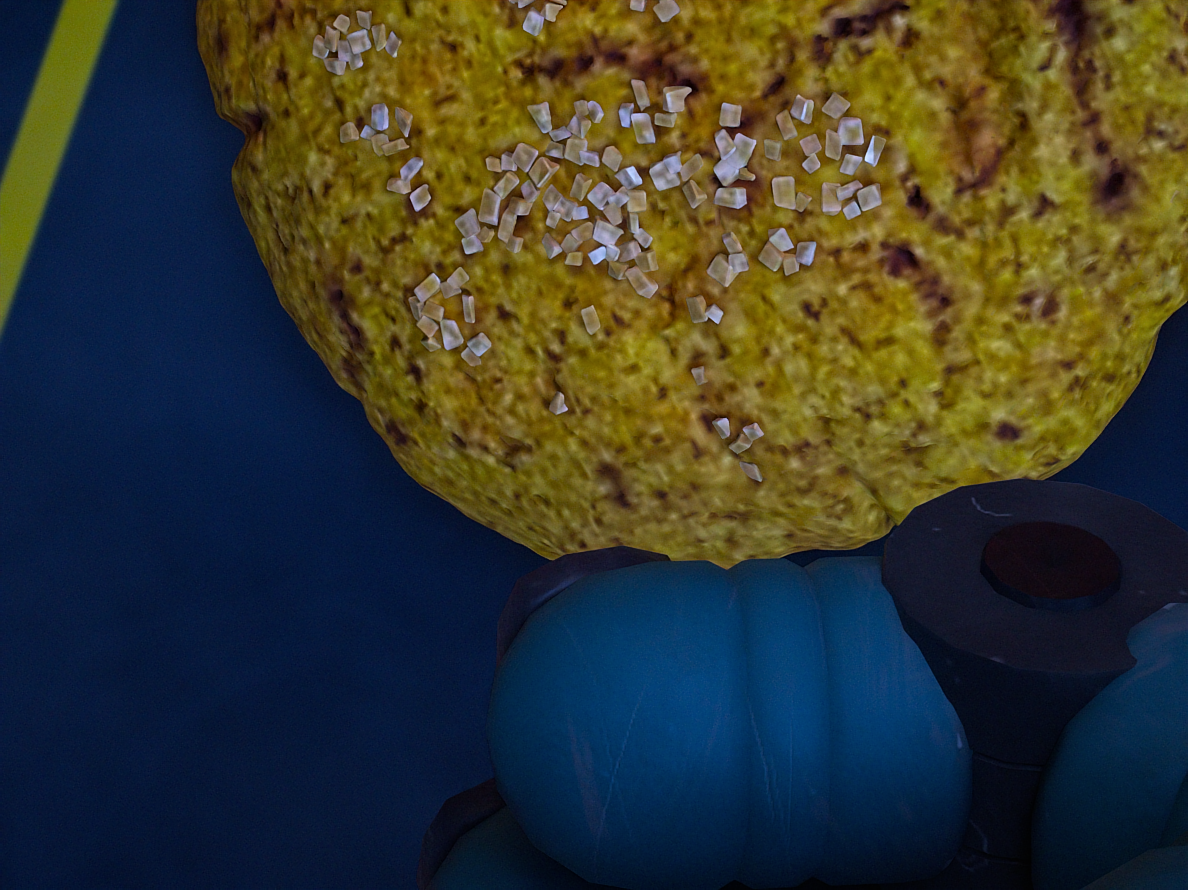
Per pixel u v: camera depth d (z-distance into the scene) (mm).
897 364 212
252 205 233
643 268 215
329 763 247
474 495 229
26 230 253
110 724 253
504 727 134
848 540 223
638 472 221
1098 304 212
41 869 256
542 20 215
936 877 137
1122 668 132
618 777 131
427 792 244
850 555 231
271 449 247
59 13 251
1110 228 210
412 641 244
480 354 222
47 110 252
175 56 248
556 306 218
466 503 230
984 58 208
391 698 245
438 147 220
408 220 222
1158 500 223
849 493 219
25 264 254
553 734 132
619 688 131
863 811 133
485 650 242
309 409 246
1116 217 210
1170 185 210
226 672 250
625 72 214
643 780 131
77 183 252
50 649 255
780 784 132
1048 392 214
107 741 254
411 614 244
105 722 253
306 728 247
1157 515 141
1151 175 209
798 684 132
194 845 251
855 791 132
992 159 209
